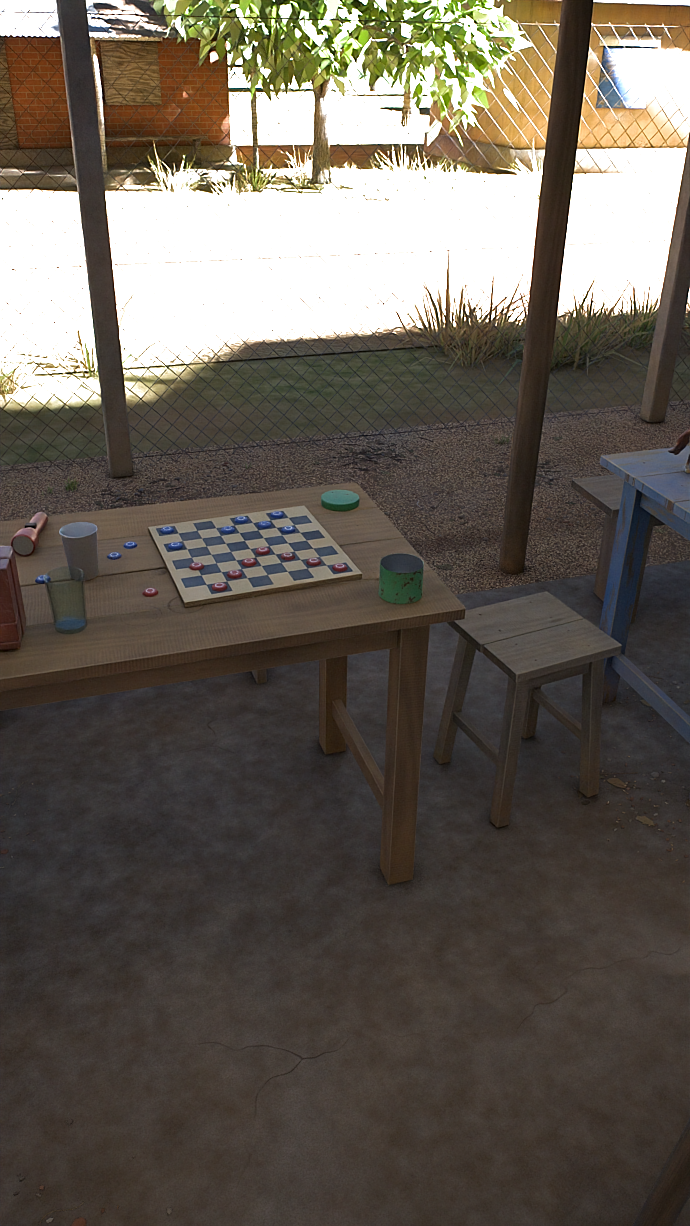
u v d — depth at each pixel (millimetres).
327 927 2100
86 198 3764
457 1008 1923
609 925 2112
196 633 1742
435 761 2602
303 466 4495
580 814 2423
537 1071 1805
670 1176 1118
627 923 2117
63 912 2131
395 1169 1643
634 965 2019
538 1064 1817
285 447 4714
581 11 2682
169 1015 1903
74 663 1652
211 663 1799
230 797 2468
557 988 1967
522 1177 1633
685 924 2116
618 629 2724
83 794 2473
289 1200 1597
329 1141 1684
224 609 1819
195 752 2627
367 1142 1683
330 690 2523
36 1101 1744
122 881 2212
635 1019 1905
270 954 2035
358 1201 1596
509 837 2349
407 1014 1910
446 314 6070
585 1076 1797
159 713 2782
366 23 13740
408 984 1972
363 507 2238
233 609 1819
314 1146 1676
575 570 3597
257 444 4580
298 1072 1799
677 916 2136
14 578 1659
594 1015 1912
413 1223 1567
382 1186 1618
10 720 2746
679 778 2549
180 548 2016
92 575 1914
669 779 2545
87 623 1769
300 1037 1863
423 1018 1903
